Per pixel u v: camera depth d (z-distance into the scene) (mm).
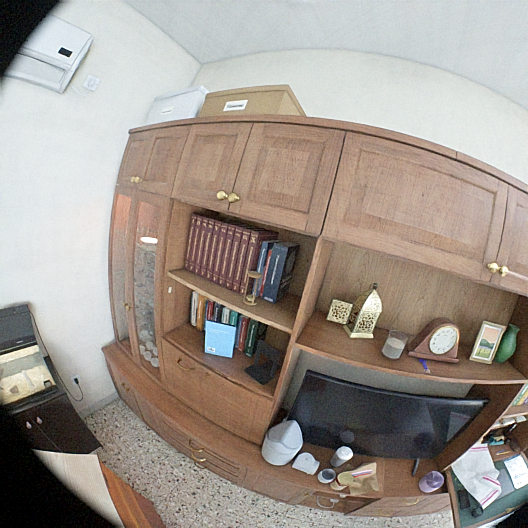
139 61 655
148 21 498
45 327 453
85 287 791
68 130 466
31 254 399
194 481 574
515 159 658
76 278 721
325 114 914
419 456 588
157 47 699
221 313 928
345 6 517
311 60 912
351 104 878
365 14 540
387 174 527
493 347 583
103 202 853
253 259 790
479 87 670
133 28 451
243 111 665
